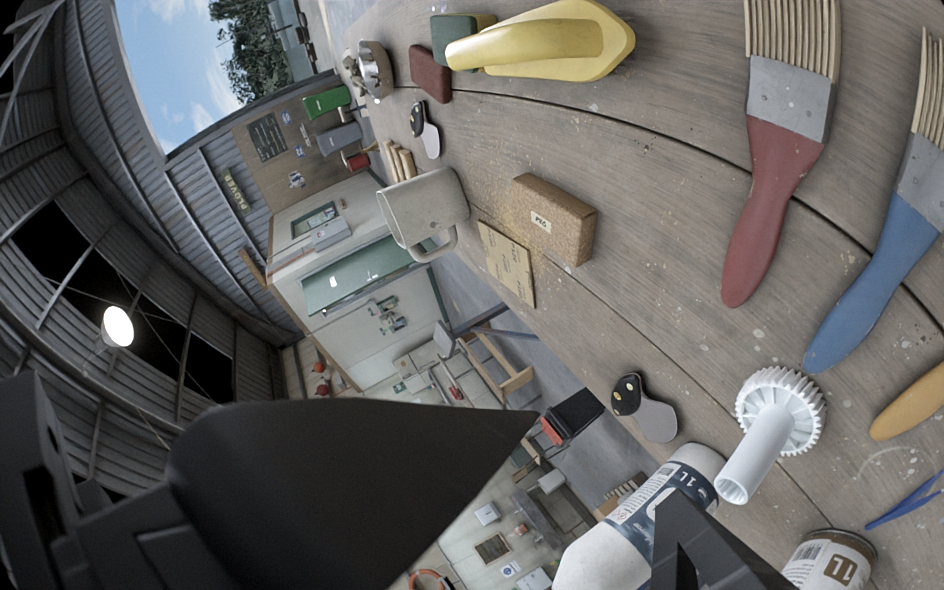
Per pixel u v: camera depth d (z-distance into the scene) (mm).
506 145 344
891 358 69
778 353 157
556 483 4353
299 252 4271
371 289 5065
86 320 2013
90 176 2442
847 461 101
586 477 3483
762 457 131
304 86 4732
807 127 77
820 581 70
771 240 127
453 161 495
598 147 231
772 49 69
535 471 4869
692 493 224
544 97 247
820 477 126
